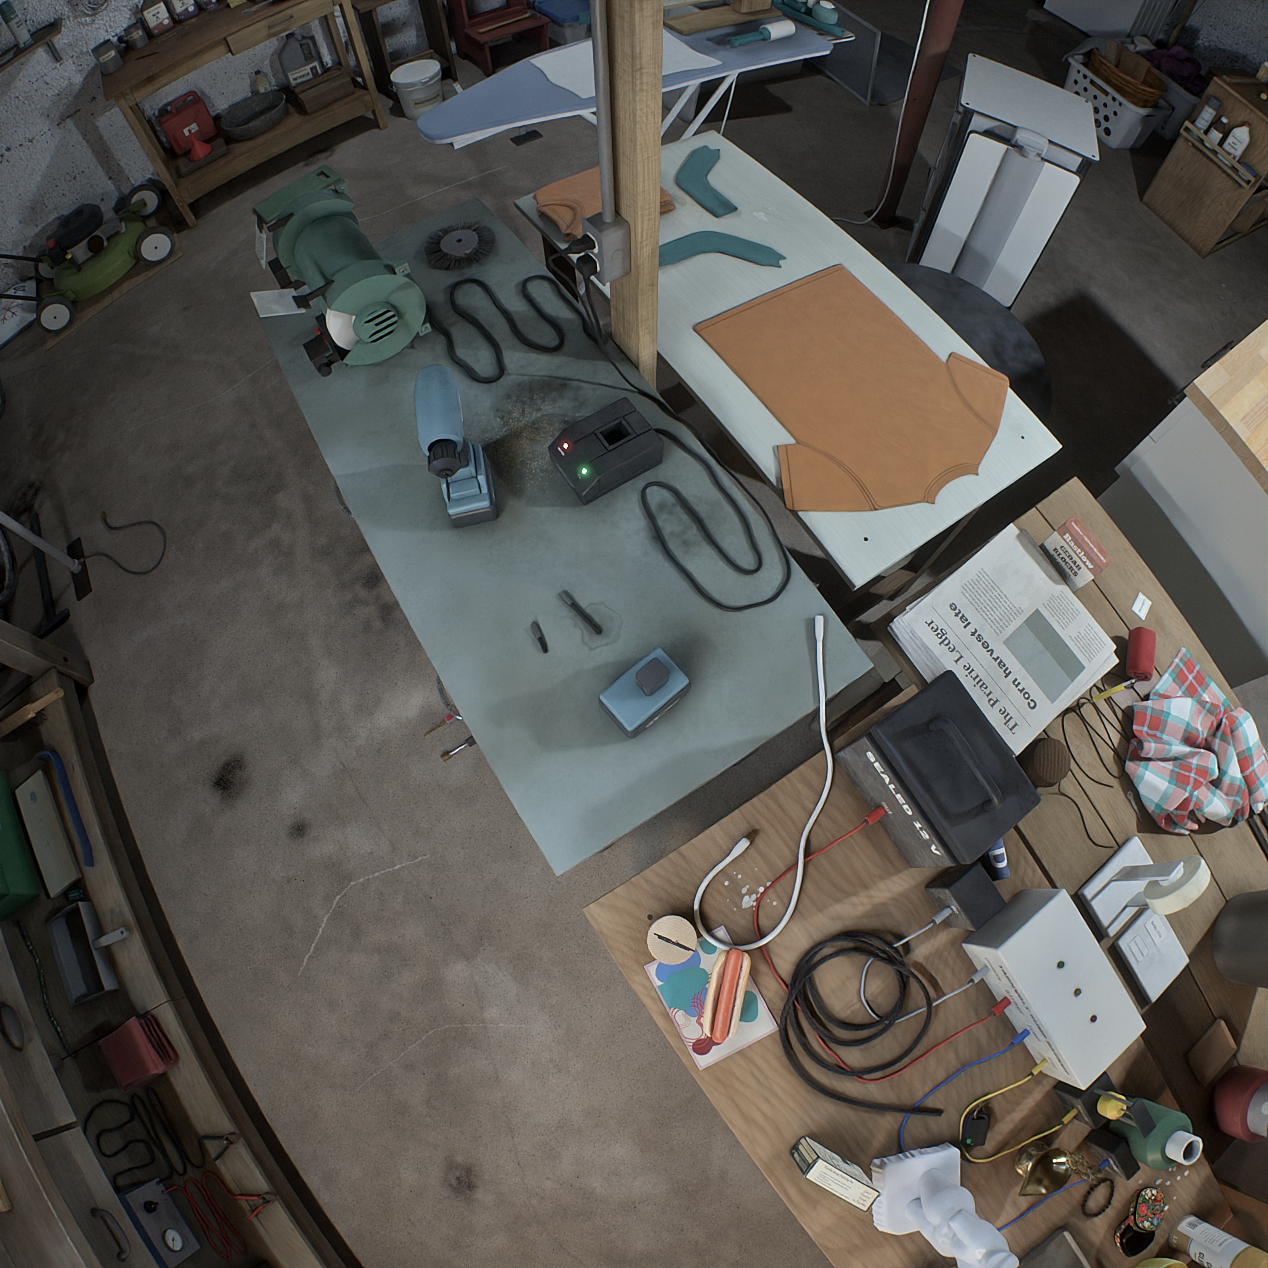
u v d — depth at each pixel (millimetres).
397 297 1032
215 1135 1346
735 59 1493
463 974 1671
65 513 2148
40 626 2007
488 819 1795
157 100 2321
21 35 1514
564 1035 1619
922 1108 808
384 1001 1648
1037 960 763
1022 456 1189
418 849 1773
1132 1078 792
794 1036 852
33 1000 1435
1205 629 1389
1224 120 1892
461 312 1233
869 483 1167
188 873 1751
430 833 1786
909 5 3276
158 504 2134
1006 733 974
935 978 867
